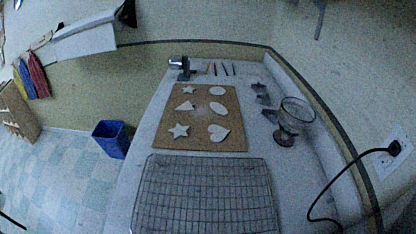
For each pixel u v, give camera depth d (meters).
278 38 0.714
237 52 0.884
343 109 0.314
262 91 0.617
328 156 0.336
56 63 0.827
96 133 1.152
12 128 1.015
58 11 0.521
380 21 0.120
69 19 0.605
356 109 0.263
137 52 0.875
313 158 0.380
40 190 0.834
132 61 0.917
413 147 0.078
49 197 0.832
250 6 0.677
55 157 1.197
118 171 1.236
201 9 0.703
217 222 0.252
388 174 0.137
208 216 0.274
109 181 1.146
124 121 1.316
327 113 0.387
